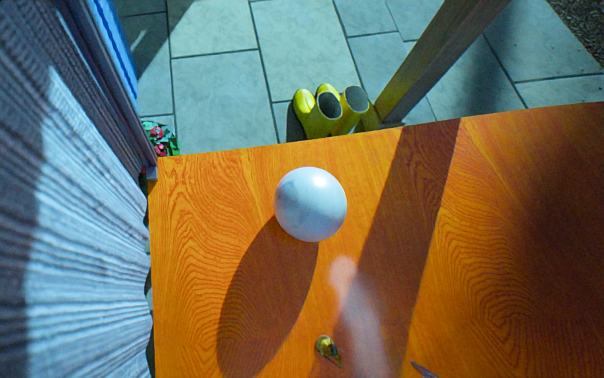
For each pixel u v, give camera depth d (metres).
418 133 1.004
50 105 0.445
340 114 1.510
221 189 0.991
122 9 2.373
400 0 2.189
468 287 0.804
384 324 0.786
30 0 0.447
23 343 0.300
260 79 2.024
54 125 0.460
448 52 1.189
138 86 2.078
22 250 0.338
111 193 0.691
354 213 0.917
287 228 0.836
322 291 0.834
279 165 1.007
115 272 0.638
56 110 0.460
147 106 2.010
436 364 0.743
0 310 0.285
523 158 0.933
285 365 0.768
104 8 1.495
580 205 0.866
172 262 0.906
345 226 0.904
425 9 2.136
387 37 2.067
